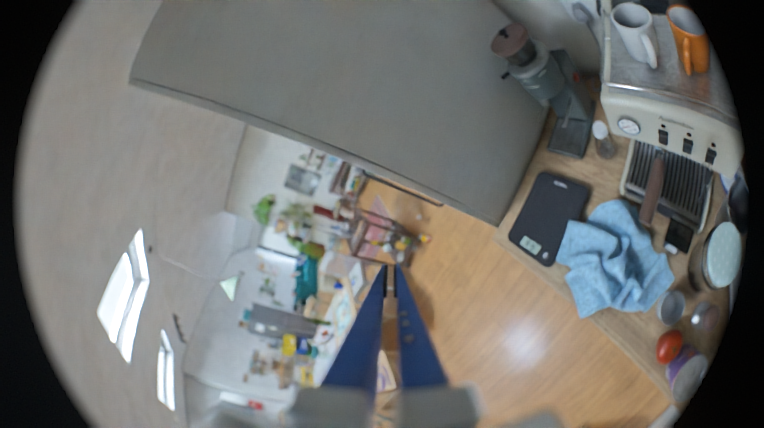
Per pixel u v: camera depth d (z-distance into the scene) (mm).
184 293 2790
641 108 91
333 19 307
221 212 4446
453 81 411
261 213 4582
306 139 385
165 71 233
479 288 1502
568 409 449
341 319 1859
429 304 1936
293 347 4156
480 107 449
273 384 3262
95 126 351
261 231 7478
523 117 490
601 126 259
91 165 394
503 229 565
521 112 483
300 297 5993
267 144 4456
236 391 2542
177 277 2473
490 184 534
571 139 397
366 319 73
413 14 335
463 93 426
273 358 3917
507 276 1317
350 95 375
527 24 354
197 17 211
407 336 60
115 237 759
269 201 4757
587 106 329
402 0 317
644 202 134
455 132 456
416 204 2828
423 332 62
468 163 493
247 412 2138
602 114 318
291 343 4238
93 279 398
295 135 377
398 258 2505
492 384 990
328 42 325
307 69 335
